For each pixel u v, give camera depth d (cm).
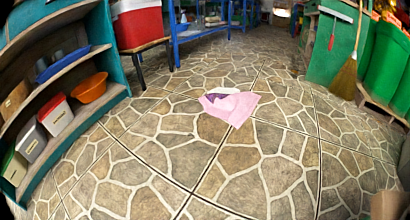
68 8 27.3
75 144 52.3
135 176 44.2
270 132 59.9
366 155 40.0
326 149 49.0
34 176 24.5
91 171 42.6
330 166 42.2
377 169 31.1
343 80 71.2
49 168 36.2
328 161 44.2
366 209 20.4
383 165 30.5
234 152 53.0
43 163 30.6
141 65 130.0
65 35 54.1
